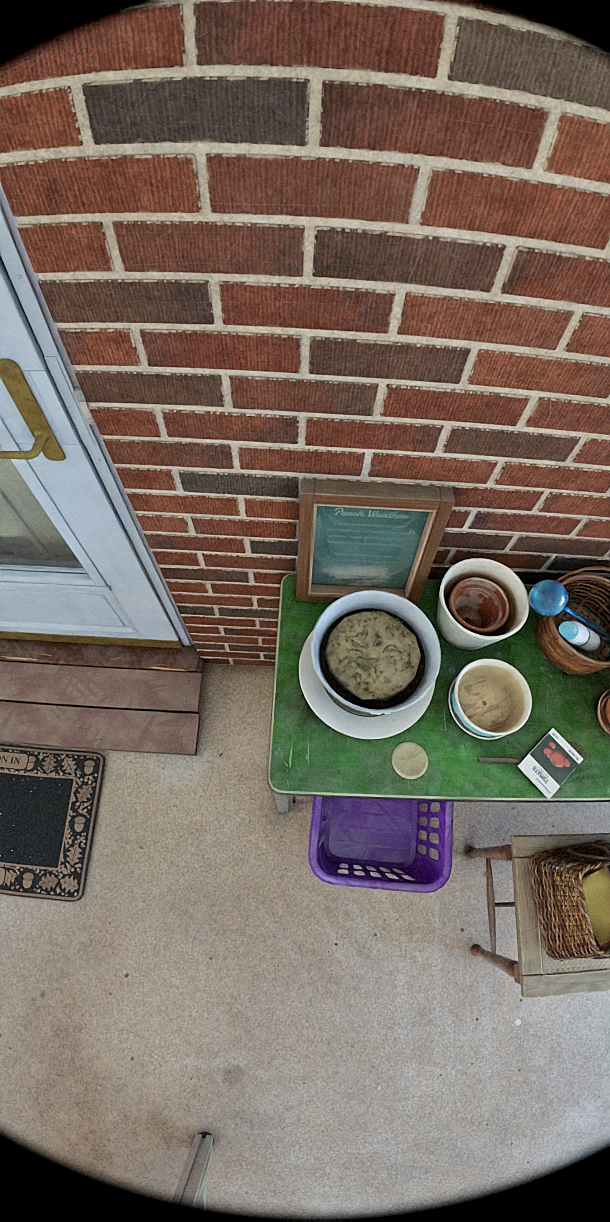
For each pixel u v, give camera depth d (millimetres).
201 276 587
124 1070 1322
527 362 674
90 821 1602
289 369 703
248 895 1546
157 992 1419
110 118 430
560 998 1445
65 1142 1209
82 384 733
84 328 650
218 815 1640
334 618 1025
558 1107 1307
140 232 536
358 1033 1397
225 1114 1287
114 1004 1397
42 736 1690
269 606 1391
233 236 541
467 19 345
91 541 1182
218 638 1616
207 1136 1235
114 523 1113
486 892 1574
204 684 1817
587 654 1121
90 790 1641
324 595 1125
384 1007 1429
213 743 1734
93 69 387
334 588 1130
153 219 526
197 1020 1393
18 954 1434
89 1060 1326
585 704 1078
